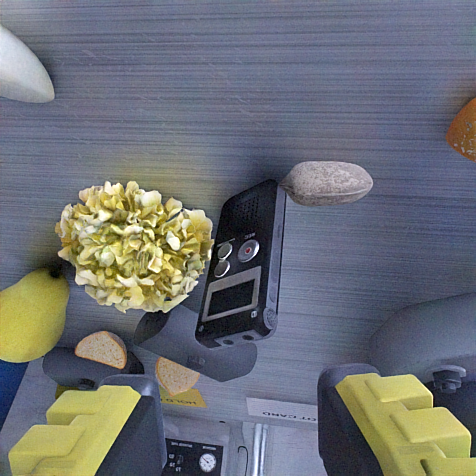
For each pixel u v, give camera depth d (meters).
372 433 0.065
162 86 0.187
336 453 0.073
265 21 0.159
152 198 0.238
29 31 0.176
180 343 0.334
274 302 0.174
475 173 0.200
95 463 0.063
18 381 2.530
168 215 0.235
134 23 0.166
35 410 2.539
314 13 0.154
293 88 0.179
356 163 0.206
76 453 0.064
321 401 0.083
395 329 0.300
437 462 0.057
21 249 0.316
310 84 0.176
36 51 0.182
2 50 0.163
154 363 0.471
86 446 0.066
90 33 0.172
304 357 0.399
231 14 0.158
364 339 0.352
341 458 0.071
